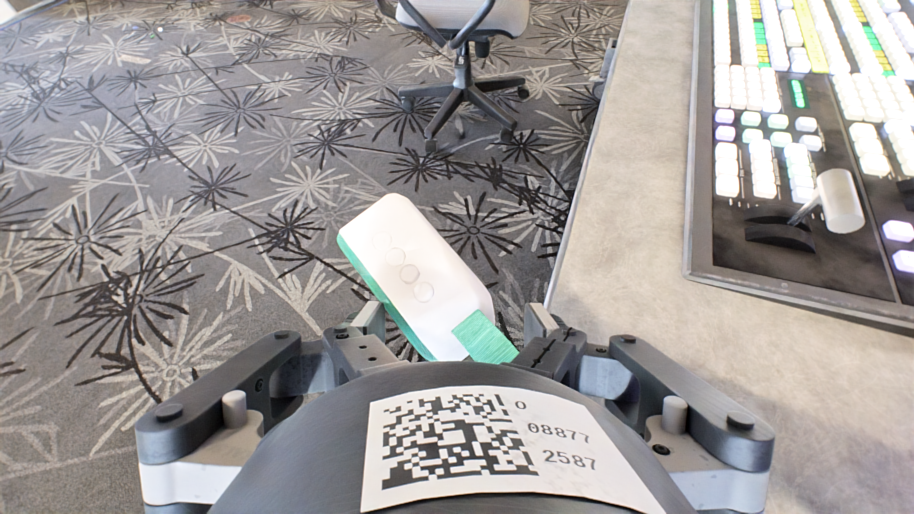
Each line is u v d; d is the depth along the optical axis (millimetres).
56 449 987
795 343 301
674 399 95
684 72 536
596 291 336
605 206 395
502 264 1269
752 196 368
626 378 129
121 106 1937
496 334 164
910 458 253
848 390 279
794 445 260
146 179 1597
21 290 1289
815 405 274
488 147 1626
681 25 618
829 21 538
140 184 1580
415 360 1087
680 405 93
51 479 947
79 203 1529
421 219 195
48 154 1727
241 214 1455
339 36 2291
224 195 1520
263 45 2264
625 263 352
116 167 1652
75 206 1519
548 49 2094
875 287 299
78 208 1512
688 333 310
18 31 2530
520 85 1771
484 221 1383
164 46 2311
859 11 555
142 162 1665
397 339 1127
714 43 545
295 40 2285
